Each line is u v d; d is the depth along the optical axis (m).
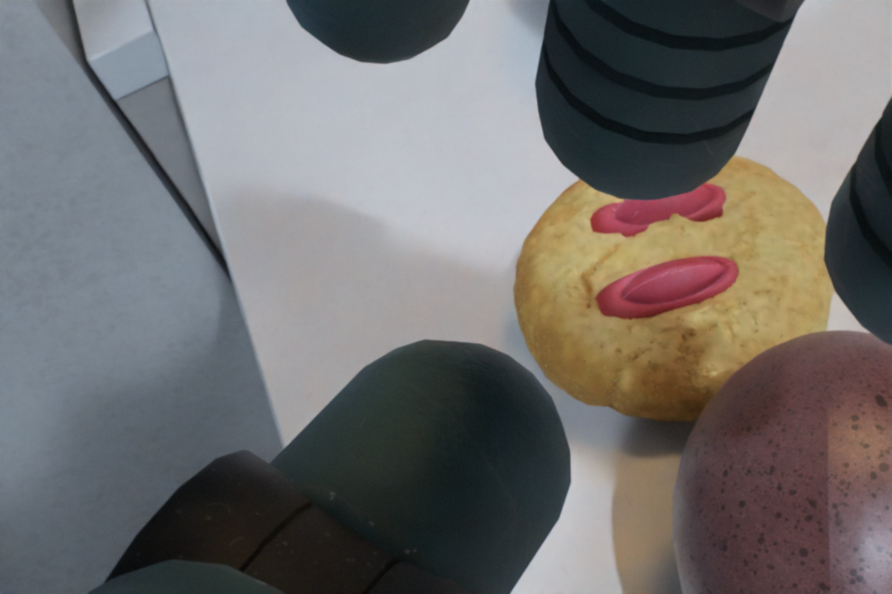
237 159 0.357
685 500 0.207
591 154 0.130
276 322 0.316
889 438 0.188
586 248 0.273
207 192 0.354
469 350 0.139
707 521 0.199
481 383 0.133
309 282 0.321
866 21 0.320
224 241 0.339
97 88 0.416
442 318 0.301
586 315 0.263
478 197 0.322
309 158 0.349
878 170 0.116
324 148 0.350
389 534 0.117
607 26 0.115
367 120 0.351
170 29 0.405
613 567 0.250
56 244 0.456
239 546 0.111
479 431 0.129
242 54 0.386
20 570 0.597
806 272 0.257
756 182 0.271
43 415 0.521
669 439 0.264
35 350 0.492
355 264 0.320
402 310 0.306
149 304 0.495
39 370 0.501
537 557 0.256
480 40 0.358
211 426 0.566
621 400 0.259
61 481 0.558
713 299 0.257
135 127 0.436
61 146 0.424
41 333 0.486
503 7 0.364
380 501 0.119
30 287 0.467
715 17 0.109
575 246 0.275
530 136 0.329
